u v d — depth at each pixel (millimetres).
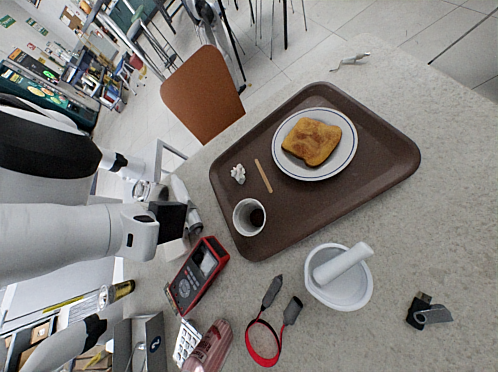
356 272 180
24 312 744
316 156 233
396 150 202
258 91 1341
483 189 158
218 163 352
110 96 2906
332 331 192
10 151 103
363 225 206
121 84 3203
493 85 629
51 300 846
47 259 110
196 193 379
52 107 3358
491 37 669
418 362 150
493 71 639
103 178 2719
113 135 3083
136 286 406
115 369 311
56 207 125
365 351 172
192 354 186
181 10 3165
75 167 143
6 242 91
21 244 97
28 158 112
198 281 263
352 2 1108
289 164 262
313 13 1273
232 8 2024
